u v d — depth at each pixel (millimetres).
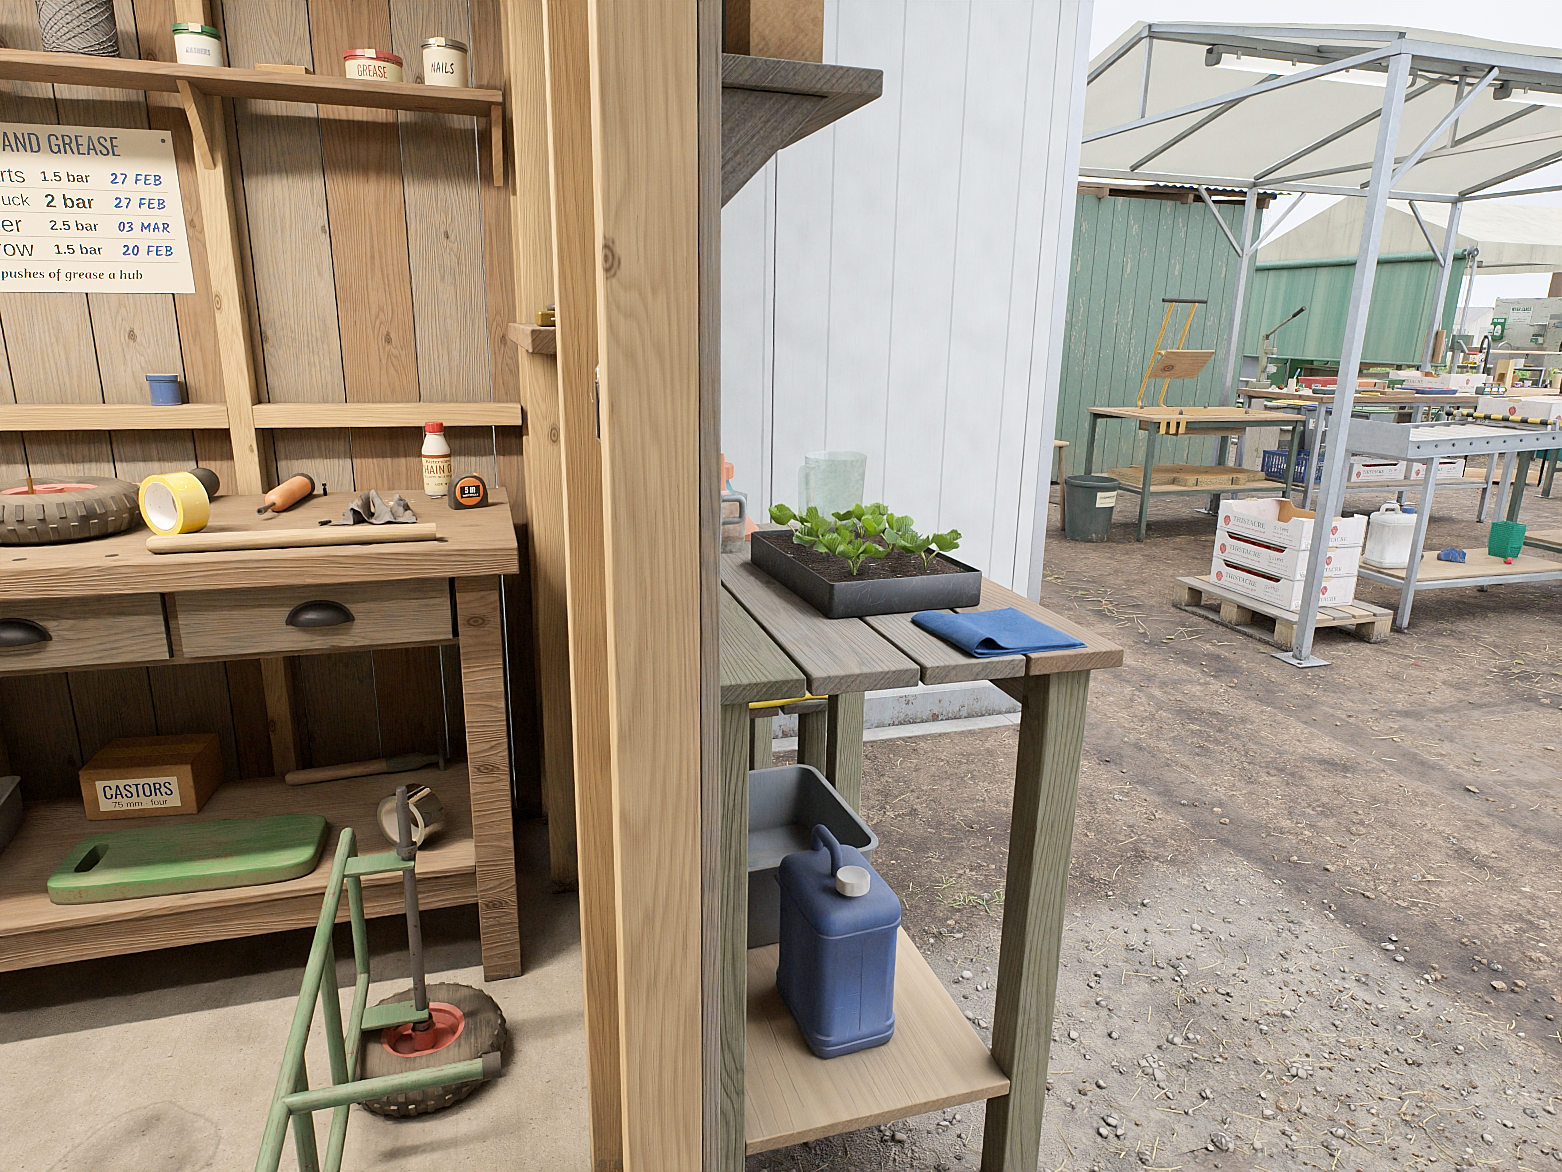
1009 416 2940
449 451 2053
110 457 2002
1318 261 10495
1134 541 5899
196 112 1769
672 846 835
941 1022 1469
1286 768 2870
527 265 1808
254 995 1818
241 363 1967
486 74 2025
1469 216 10024
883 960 1378
